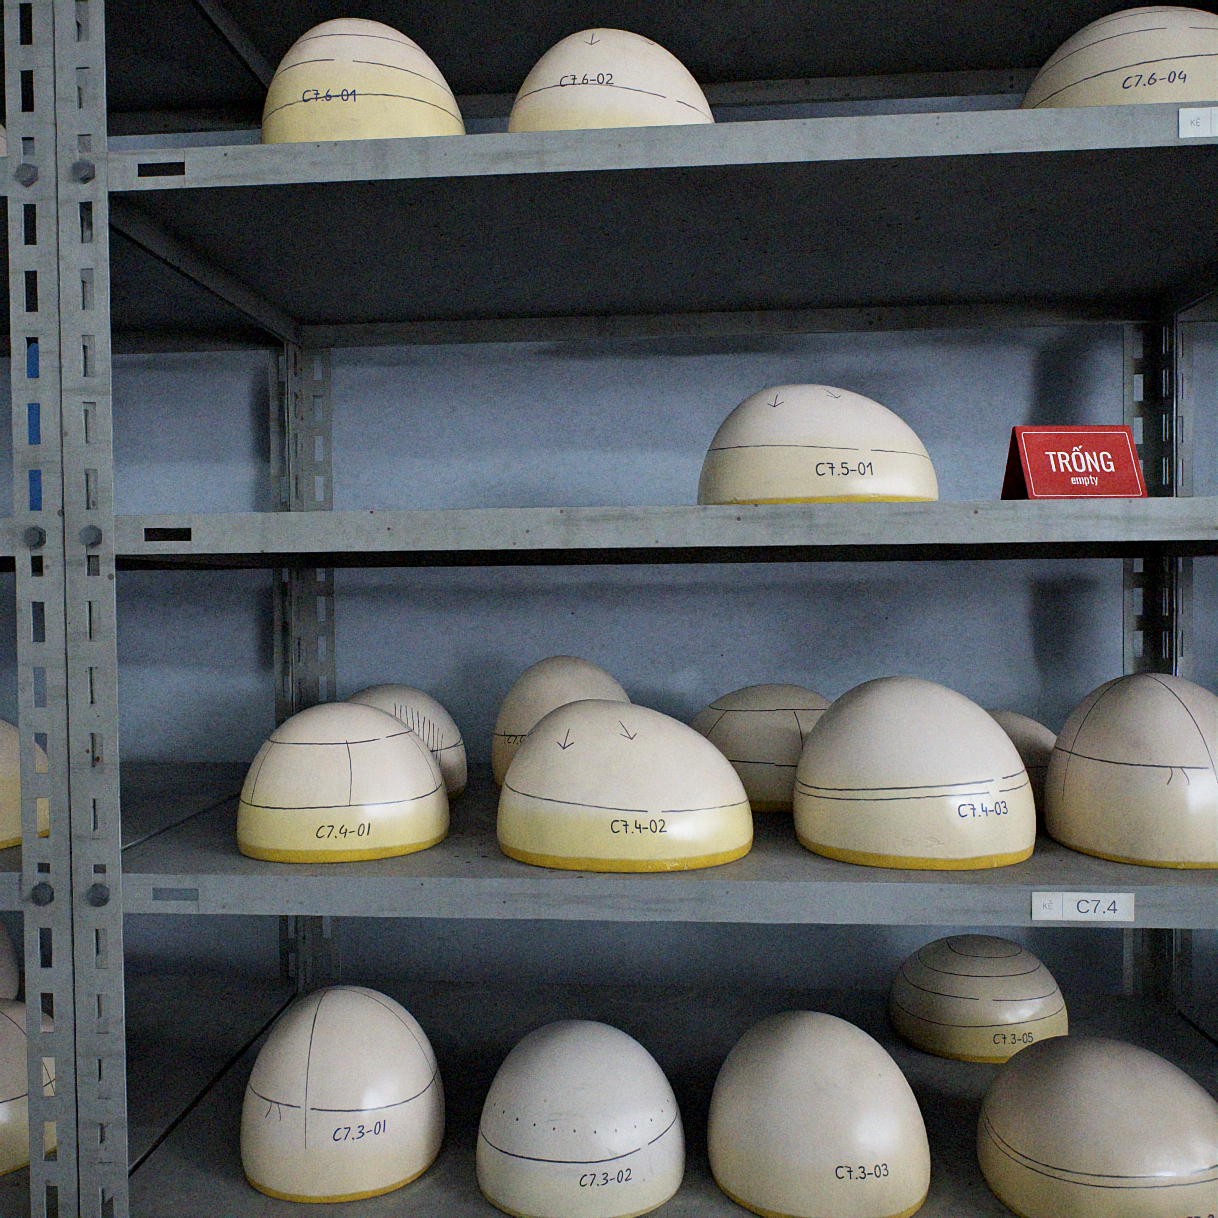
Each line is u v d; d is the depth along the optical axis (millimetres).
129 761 1266
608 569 1214
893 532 646
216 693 1255
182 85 1078
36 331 685
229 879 685
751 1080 726
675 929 1217
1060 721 1177
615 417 1209
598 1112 705
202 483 1251
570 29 978
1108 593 1169
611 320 1099
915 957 1008
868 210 800
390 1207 715
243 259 901
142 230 784
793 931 1206
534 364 1216
